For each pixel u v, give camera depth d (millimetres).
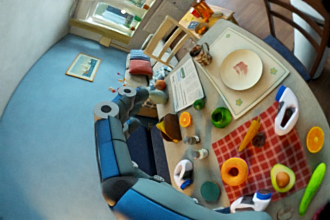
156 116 1738
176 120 613
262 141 245
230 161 299
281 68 209
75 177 735
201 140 460
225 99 402
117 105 111
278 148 192
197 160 447
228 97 392
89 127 1137
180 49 2009
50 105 920
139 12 1920
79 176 768
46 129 772
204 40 558
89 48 1882
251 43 313
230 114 367
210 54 504
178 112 629
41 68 989
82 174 799
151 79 1769
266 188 172
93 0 1355
